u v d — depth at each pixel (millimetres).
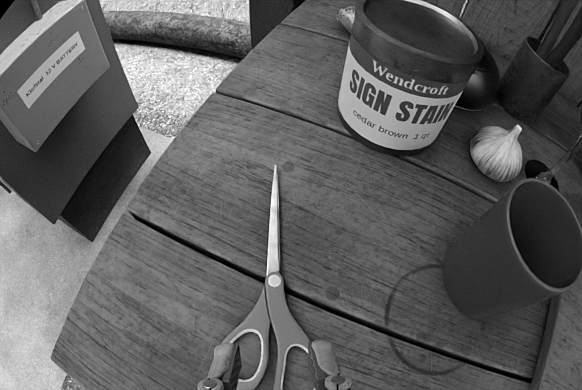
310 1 418
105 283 235
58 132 718
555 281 189
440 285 255
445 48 205
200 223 262
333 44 369
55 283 1034
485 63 282
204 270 247
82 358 208
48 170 736
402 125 260
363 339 235
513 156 267
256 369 221
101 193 1072
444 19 227
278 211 266
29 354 898
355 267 257
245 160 289
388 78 223
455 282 236
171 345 222
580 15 176
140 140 1180
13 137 555
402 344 234
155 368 214
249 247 257
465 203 288
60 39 467
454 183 303
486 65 283
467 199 290
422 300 249
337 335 235
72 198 920
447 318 244
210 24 1417
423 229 274
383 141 285
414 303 248
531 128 346
